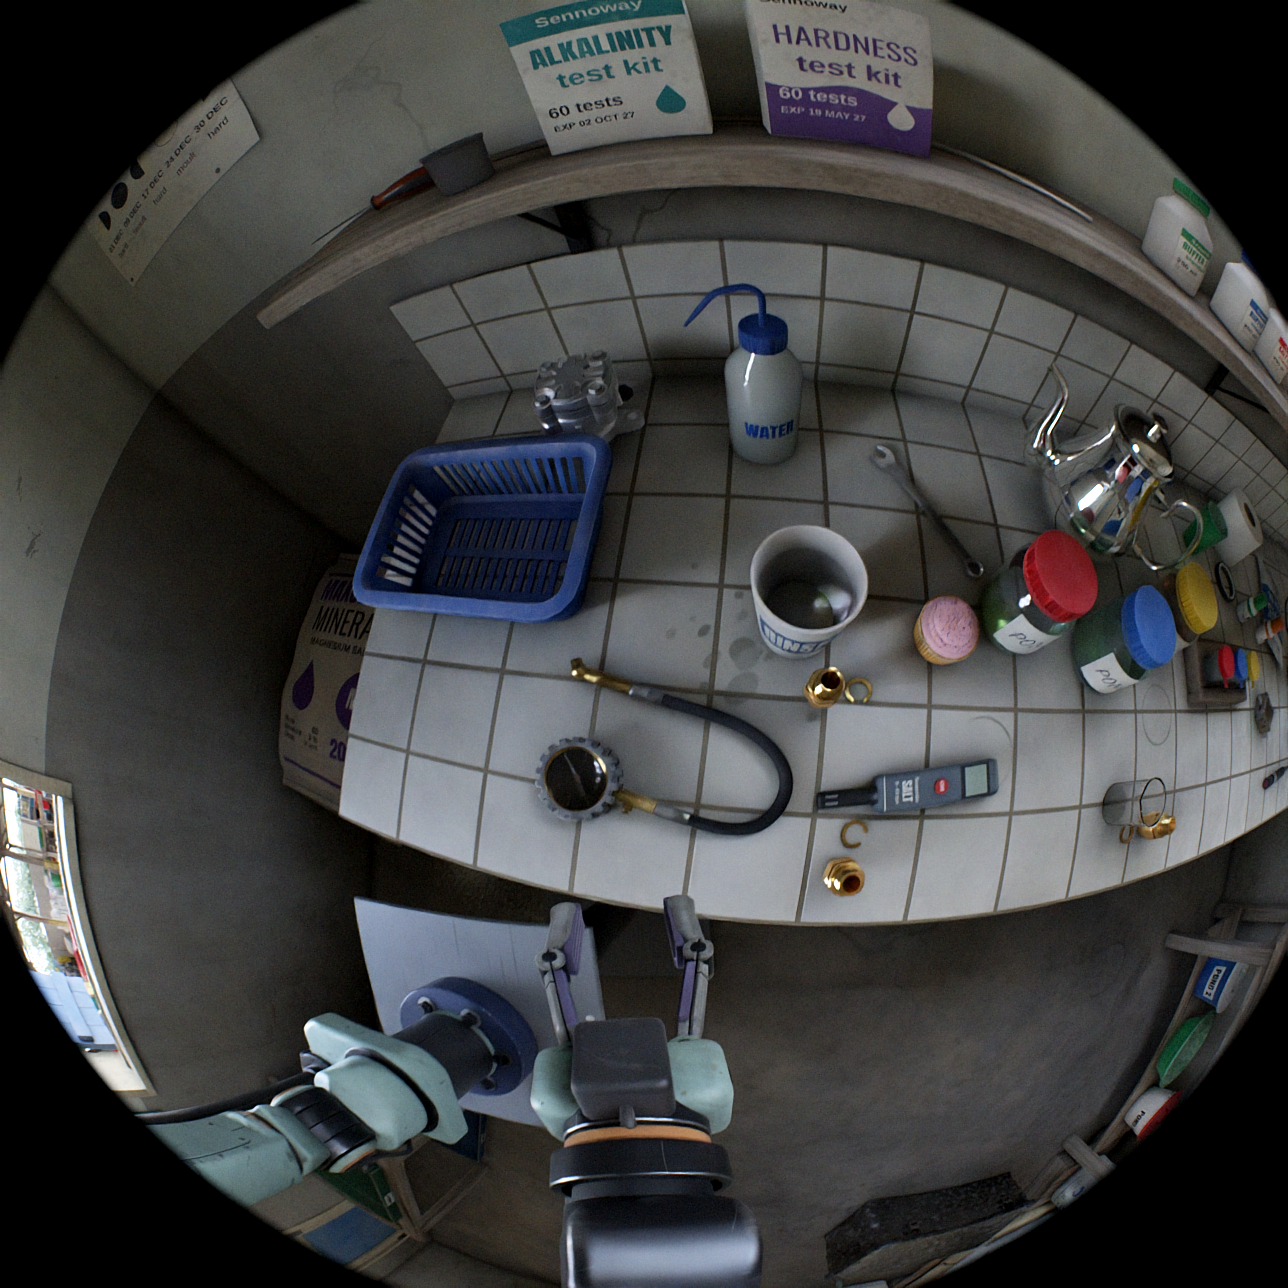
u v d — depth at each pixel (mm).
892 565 420
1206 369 169
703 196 289
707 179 154
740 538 455
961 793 327
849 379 486
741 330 333
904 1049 833
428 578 503
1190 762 270
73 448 253
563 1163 53
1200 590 230
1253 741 219
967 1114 636
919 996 892
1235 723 247
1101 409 354
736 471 478
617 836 393
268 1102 128
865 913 333
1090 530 316
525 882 392
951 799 328
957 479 434
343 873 1135
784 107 125
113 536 422
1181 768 273
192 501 627
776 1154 749
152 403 434
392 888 1243
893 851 346
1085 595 267
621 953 1080
